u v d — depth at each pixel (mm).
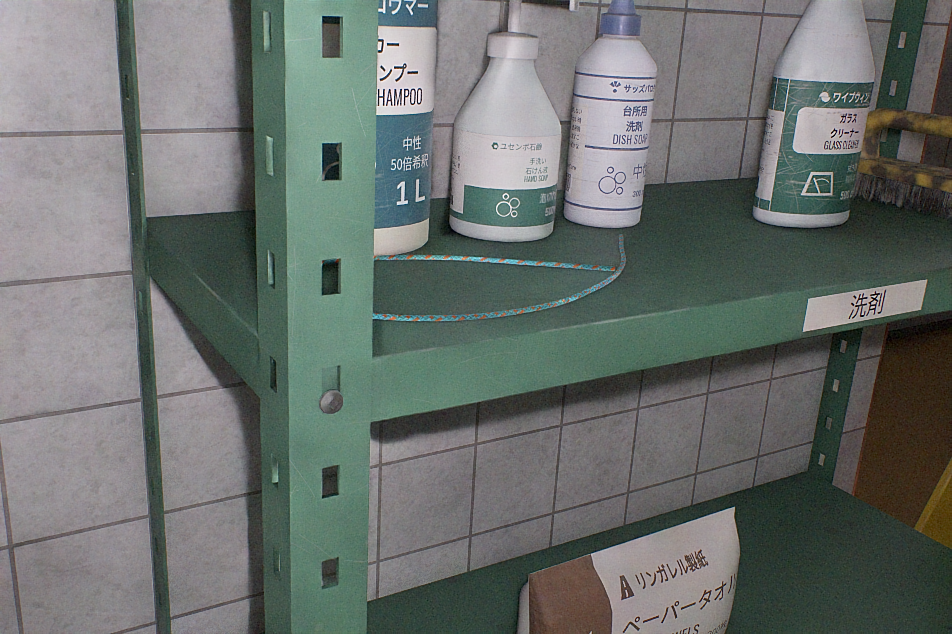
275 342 423
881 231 758
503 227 650
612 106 683
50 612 726
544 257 624
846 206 765
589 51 692
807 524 1061
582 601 748
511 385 485
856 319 620
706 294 563
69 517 711
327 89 383
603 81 680
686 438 1049
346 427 437
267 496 463
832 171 740
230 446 762
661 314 526
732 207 819
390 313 498
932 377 2544
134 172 637
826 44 711
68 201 642
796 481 1158
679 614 799
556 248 649
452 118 775
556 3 792
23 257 638
